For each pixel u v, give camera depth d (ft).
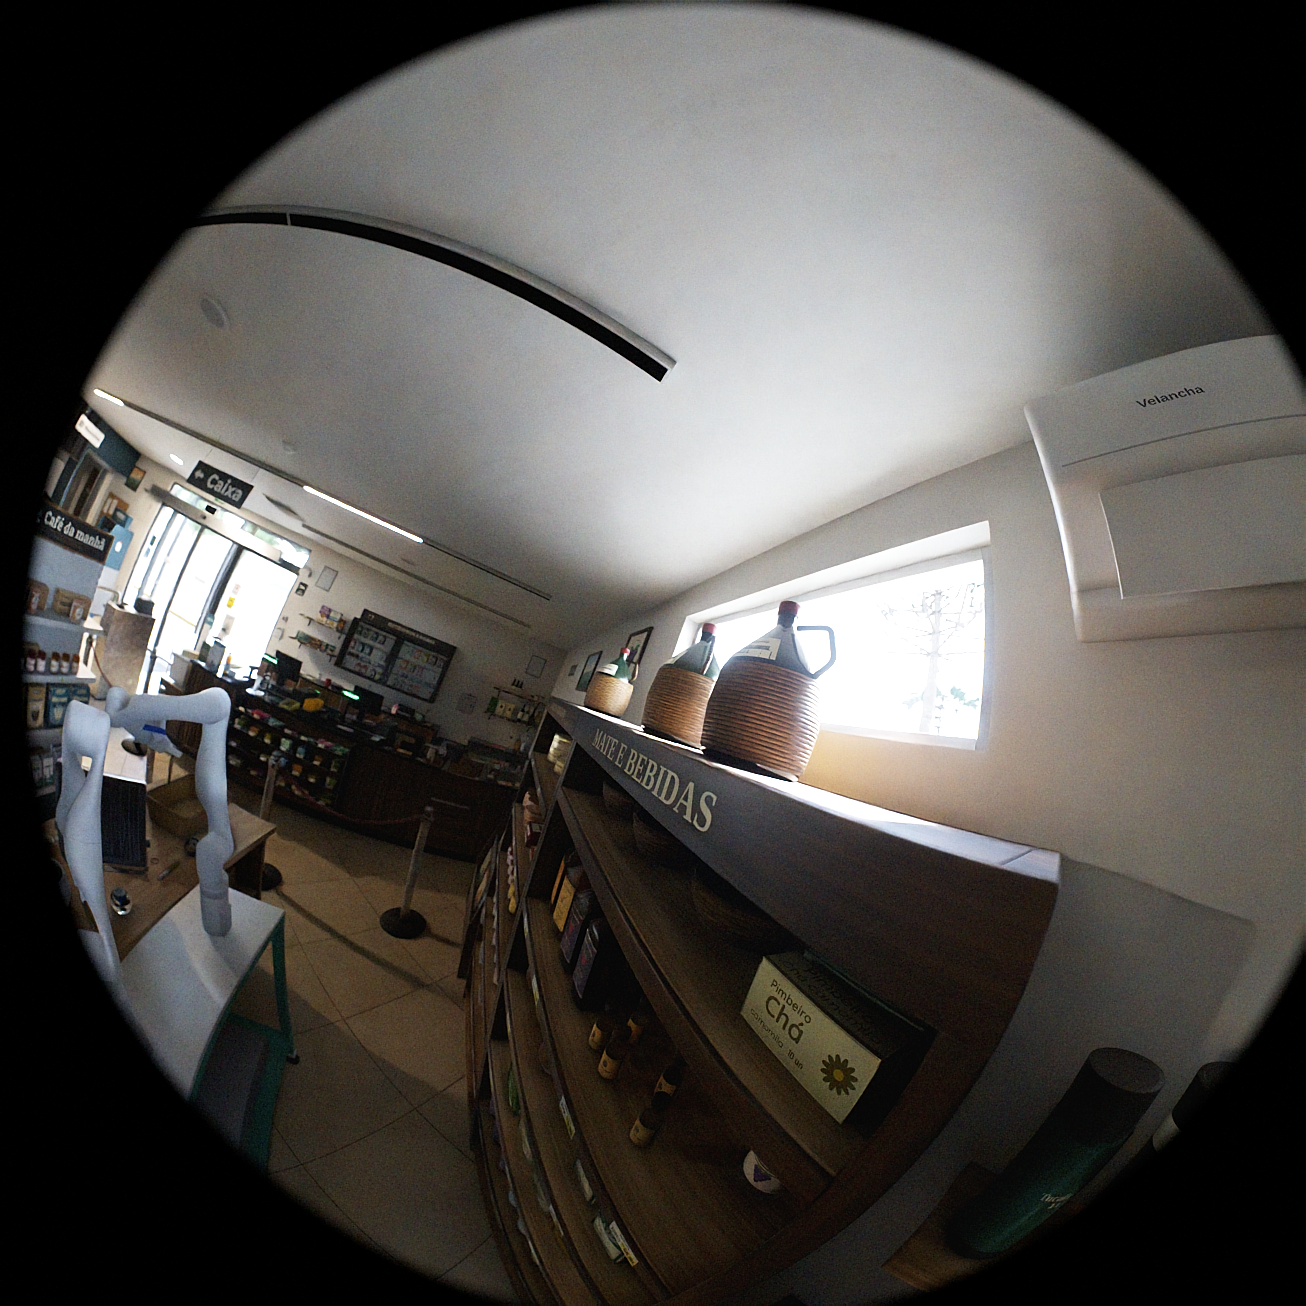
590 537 4.668
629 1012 1.548
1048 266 0.529
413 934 4.925
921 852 0.446
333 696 10.404
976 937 0.321
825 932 0.508
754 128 0.452
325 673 10.969
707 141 0.545
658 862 1.731
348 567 11.539
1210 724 0.485
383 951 4.098
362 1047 2.077
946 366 1.297
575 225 1.016
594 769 2.855
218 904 1.040
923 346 1.255
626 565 5.240
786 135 0.460
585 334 1.751
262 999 1.530
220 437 2.962
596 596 7.176
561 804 2.415
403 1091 1.809
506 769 11.346
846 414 1.872
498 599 10.457
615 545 4.697
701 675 2.347
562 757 4.499
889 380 1.534
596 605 7.817
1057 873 0.345
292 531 9.848
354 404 2.545
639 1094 0.969
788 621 1.879
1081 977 0.555
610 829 2.055
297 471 4.370
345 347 1.727
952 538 1.862
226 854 1.256
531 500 4.077
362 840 6.942
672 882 1.552
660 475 3.045
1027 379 1.105
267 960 2.163
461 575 8.892
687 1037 0.629
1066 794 0.921
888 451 2.013
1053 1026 0.524
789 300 1.290
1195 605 0.512
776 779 1.427
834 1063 0.460
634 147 0.587
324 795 6.430
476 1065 2.195
